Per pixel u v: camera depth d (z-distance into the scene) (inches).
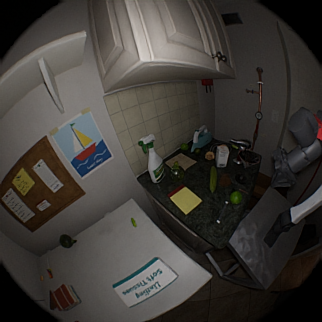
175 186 21.66
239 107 31.25
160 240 15.32
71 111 12.38
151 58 5.53
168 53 6.11
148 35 4.20
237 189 17.03
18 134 6.21
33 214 9.95
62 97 10.29
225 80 28.89
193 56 7.63
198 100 30.71
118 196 25.02
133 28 3.39
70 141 14.02
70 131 13.46
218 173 21.58
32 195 9.93
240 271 18.74
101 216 23.39
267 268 4.68
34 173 10.01
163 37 4.88
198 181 21.29
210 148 29.69
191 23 4.90
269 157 29.14
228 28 11.14
